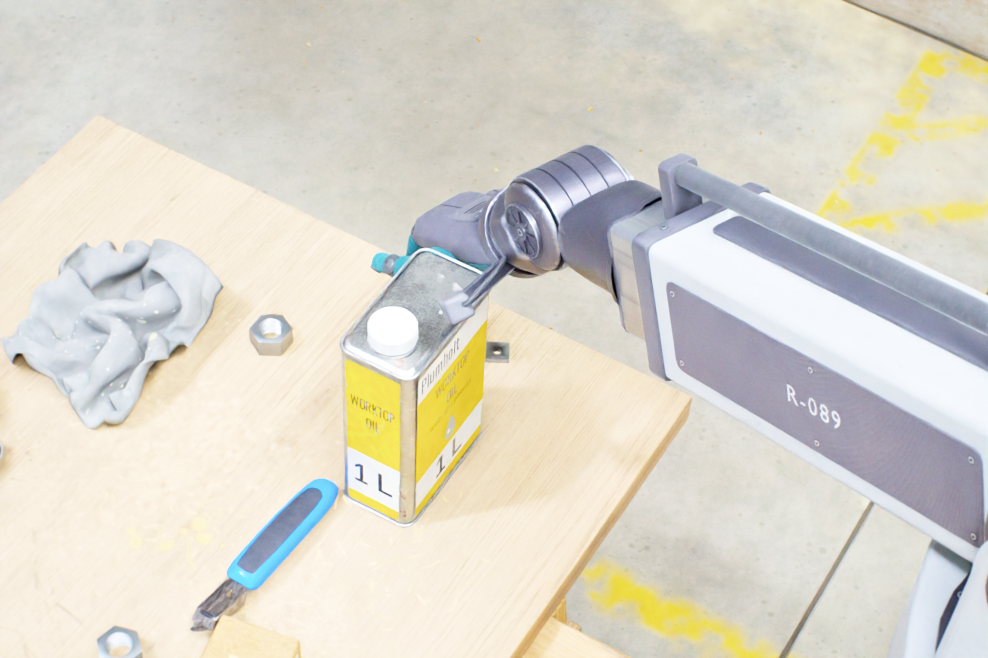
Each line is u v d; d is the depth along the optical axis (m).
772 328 1.001
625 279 1.136
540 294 2.516
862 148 2.742
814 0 2.969
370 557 1.373
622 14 2.915
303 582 1.355
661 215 1.128
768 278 1.027
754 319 1.013
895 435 0.939
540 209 1.203
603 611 2.192
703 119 2.763
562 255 1.200
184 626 1.325
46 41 2.809
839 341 0.960
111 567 1.354
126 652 1.307
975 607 0.859
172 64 2.785
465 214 1.353
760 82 2.826
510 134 2.719
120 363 1.435
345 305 1.534
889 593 2.225
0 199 2.582
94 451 1.422
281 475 1.418
